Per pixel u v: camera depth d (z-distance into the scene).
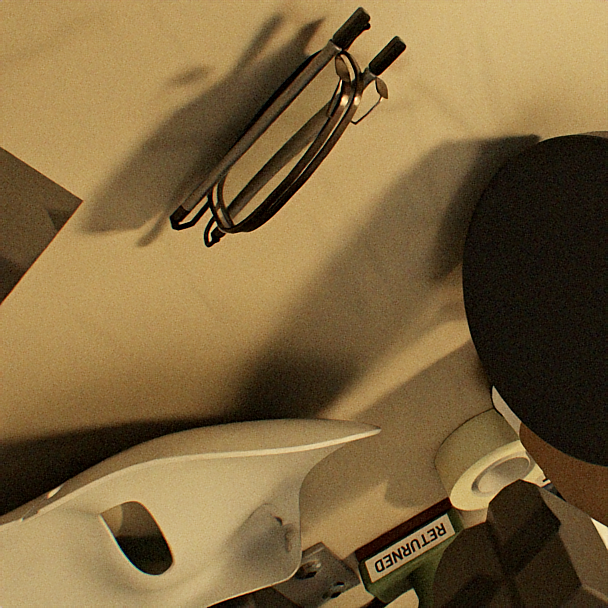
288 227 0.212
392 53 0.167
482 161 0.229
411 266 0.247
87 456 0.237
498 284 0.224
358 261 0.234
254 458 0.272
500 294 0.225
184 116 0.176
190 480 0.265
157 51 0.163
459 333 0.285
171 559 0.299
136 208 0.186
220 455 0.199
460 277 0.262
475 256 0.226
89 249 0.188
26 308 0.191
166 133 0.176
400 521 0.369
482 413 0.332
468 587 0.079
